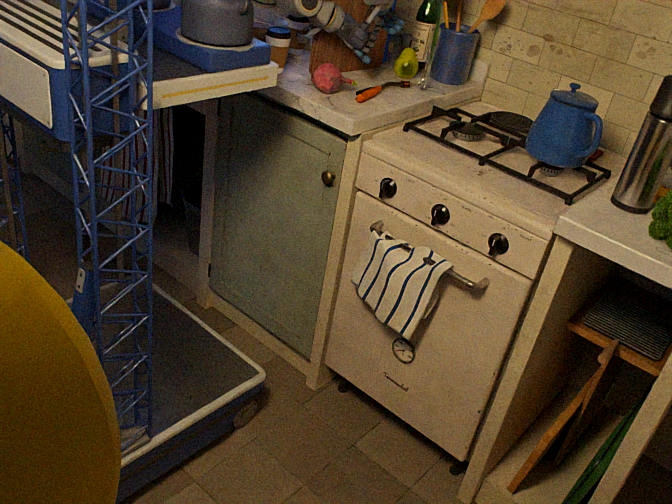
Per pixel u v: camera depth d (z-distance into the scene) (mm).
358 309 1753
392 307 1550
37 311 198
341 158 1631
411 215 1535
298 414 1915
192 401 1649
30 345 192
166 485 1646
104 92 1019
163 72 1218
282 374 2045
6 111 1191
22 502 187
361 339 1784
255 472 1721
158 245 2374
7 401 183
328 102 1585
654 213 1236
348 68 1813
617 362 1748
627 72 1674
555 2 1733
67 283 2253
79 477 205
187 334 1856
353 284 1735
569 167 1467
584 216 1272
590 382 1710
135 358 1433
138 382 1464
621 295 1749
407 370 1708
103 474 217
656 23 1596
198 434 1645
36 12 1205
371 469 1789
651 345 1574
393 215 1570
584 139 1439
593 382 1616
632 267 1198
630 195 1299
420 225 1532
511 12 1818
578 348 1940
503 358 1510
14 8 1204
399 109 1637
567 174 1561
